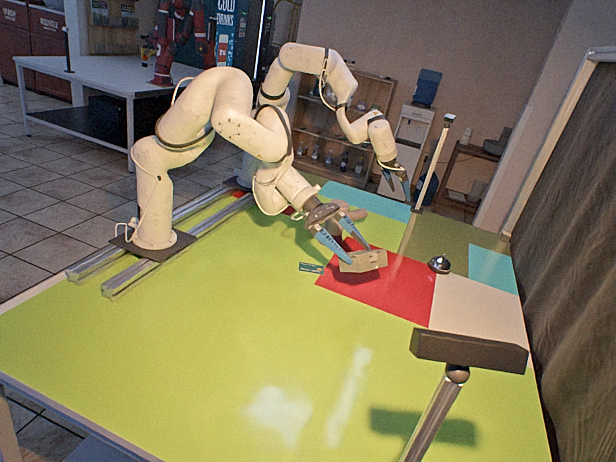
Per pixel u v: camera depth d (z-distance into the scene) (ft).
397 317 3.827
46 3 15.672
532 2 11.647
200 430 2.452
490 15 12.107
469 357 1.394
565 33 8.331
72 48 14.108
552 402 3.113
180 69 15.276
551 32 11.774
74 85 14.721
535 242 4.821
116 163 12.337
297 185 3.571
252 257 4.253
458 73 13.003
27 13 15.540
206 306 3.442
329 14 13.605
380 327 3.647
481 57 12.613
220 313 3.399
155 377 2.721
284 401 2.753
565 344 3.252
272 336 3.279
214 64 14.153
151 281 3.591
